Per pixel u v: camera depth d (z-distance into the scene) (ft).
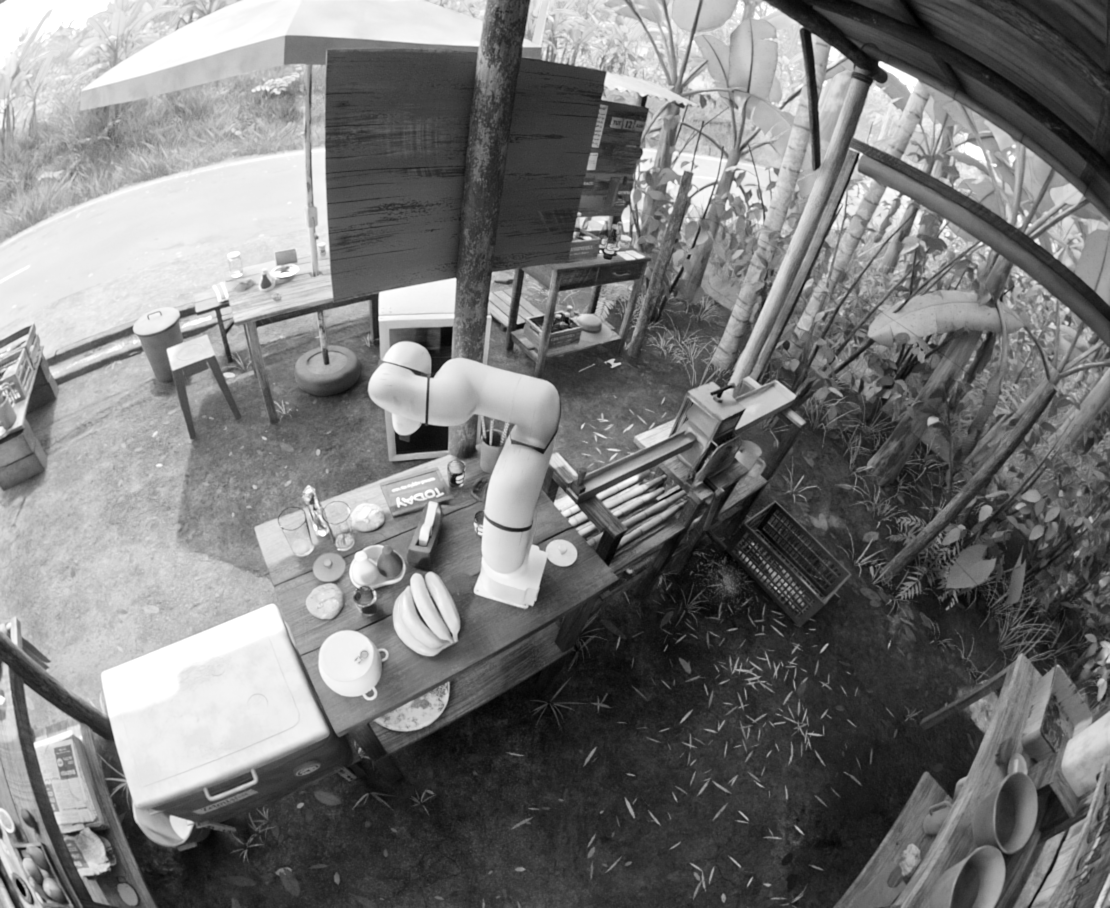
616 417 10.219
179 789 2.515
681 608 7.195
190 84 3.175
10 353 5.790
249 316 6.756
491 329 11.879
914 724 6.041
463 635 3.370
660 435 6.245
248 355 9.717
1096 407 9.757
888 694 6.432
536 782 5.100
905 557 7.705
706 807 5.074
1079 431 10.526
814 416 11.160
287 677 3.433
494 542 2.708
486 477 4.488
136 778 2.417
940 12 1.822
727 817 4.987
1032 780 3.025
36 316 9.226
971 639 7.255
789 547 8.417
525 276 14.402
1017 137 3.074
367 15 3.955
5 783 1.459
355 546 3.717
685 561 7.399
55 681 2.893
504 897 4.048
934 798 4.357
